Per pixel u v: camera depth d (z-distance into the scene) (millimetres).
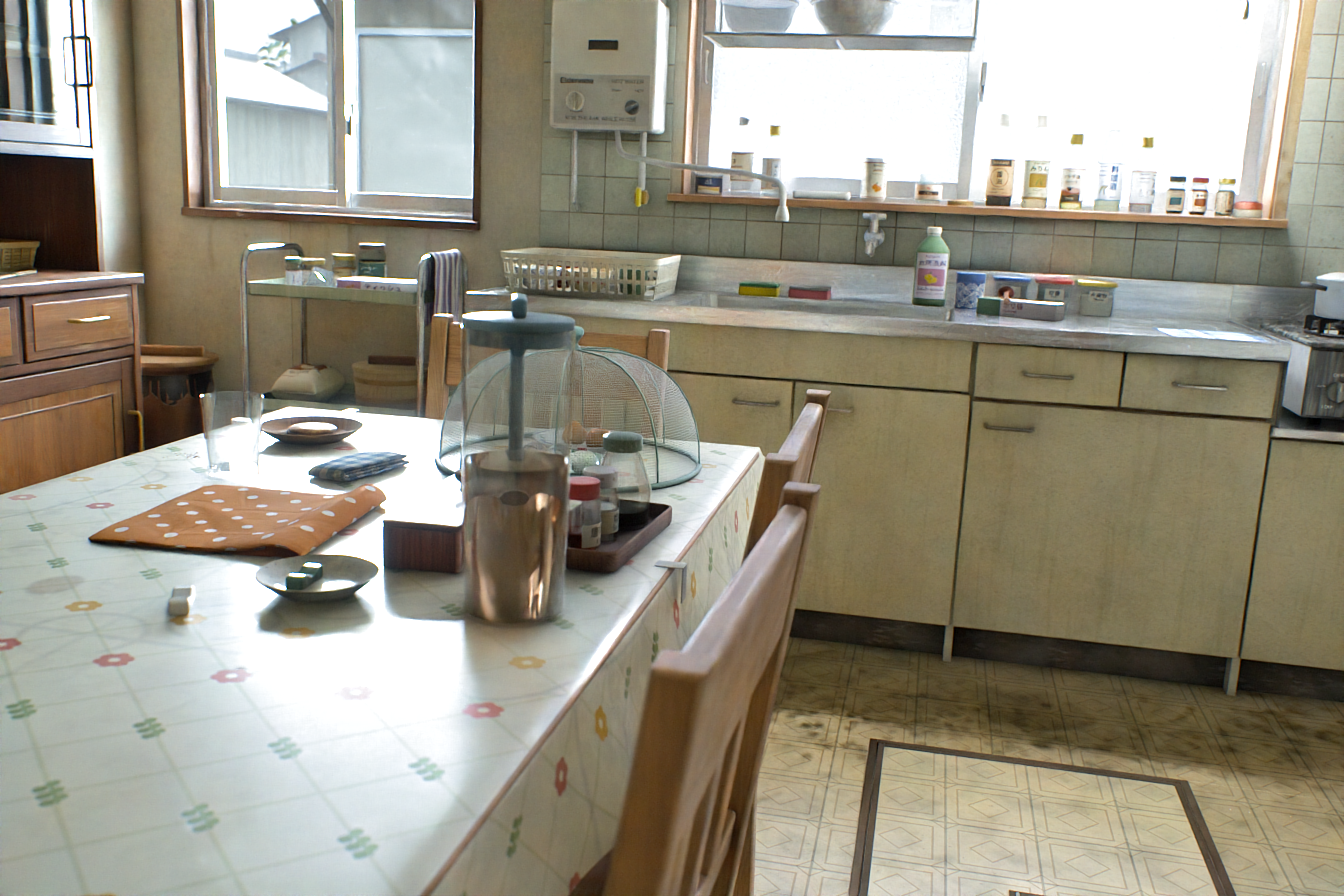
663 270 2975
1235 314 3039
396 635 953
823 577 2854
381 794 705
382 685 857
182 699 820
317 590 994
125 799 687
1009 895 1883
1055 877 1943
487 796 707
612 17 3113
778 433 2812
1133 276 3082
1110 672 2808
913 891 1885
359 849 646
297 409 1867
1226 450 2606
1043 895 1887
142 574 1071
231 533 1184
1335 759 2419
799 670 2753
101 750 743
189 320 3695
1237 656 2684
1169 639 2707
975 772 2291
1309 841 2094
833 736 2421
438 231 3469
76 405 2855
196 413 3477
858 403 2758
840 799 2167
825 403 1347
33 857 625
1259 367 2561
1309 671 2711
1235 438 2598
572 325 963
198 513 1248
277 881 613
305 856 637
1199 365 2585
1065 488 2695
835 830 2059
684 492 1452
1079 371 2641
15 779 704
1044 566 2737
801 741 2392
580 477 1169
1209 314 3036
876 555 2816
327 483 1420
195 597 1019
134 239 3643
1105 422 2650
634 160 3302
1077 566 2721
